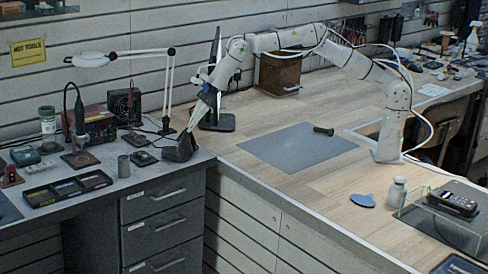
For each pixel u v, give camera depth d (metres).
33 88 2.282
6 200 1.864
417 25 4.037
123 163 2.023
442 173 2.262
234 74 2.926
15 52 2.179
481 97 3.559
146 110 2.700
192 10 2.675
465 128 3.987
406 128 4.459
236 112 2.772
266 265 2.276
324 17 3.323
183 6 2.633
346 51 2.228
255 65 3.048
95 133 2.246
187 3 2.655
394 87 2.225
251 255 2.339
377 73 2.255
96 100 2.499
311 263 2.064
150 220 2.144
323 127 2.651
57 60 2.310
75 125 2.213
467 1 4.347
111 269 2.198
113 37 2.446
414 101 3.027
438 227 1.900
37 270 2.599
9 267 2.492
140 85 2.627
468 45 4.020
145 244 2.170
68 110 2.314
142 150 2.205
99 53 2.275
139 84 2.622
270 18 3.033
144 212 2.110
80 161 2.127
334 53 2.241
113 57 2.263
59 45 2.296
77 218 2.352
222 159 2.307
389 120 2.281
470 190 2.145
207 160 2.210
